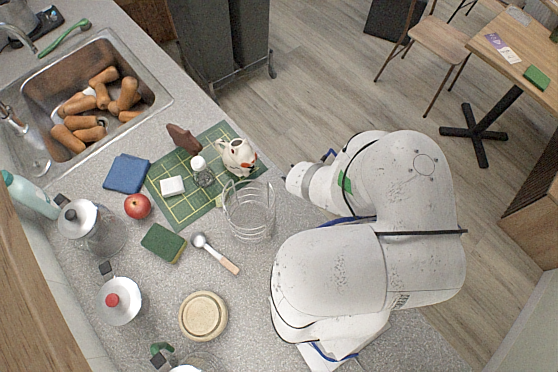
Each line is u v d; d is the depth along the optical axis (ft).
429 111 6.732
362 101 6.821
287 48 7.554
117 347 2.049
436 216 0.773
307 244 0.803
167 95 3.039
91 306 2.167
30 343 0.459
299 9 8.283
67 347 0.501
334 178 1.308
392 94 6.930
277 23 7.991
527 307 4.748
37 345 0.458
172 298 2.211
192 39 5.344
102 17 3.659
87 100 3.516
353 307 0.767
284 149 6.242
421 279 0.752
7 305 0.484
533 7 7.310
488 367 4.362
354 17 8.170
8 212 0.617
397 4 6.795
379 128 6.497
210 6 4.702
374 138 1.256
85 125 3.433
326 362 2.006
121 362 2.005
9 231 0.573
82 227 1.951
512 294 4.965
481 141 6.235
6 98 3.066
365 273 0.748
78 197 2.555
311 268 0.760
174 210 2.505
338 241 0.794
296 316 0.823
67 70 3.476
